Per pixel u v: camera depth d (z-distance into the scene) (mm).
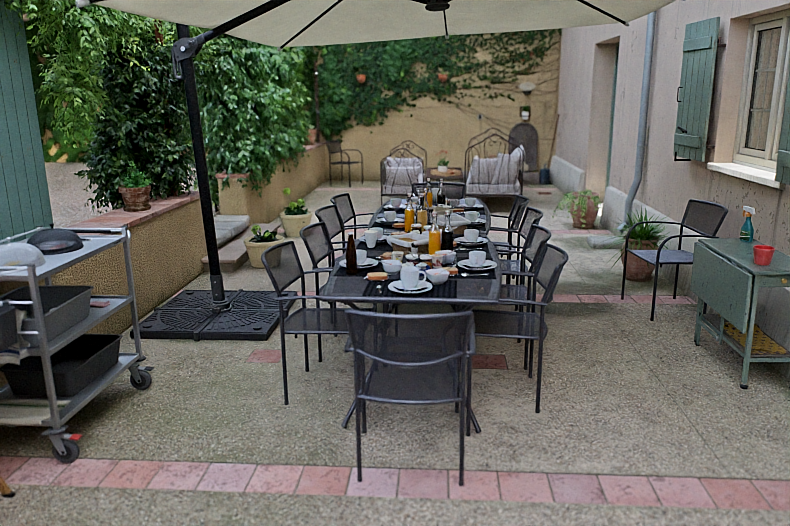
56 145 14355
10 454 3118
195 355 4288
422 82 12292
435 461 3019
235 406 3576
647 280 5836
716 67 5174
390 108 12464
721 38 5085
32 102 4664
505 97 12294
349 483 2858
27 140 4611
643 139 6865
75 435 3016
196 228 6128
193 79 4577
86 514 2662
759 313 4259
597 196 7958
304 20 5261
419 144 12636
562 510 2655
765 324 4170
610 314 4992
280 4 4382
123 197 5180
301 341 4512
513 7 5236
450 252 3641
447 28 5678
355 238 5759
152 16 3621
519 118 12378
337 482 2864
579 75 10368
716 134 5164
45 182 4824
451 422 3376
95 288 4341
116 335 3673
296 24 5251
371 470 2954
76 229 3602
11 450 3153
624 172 7762
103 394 3738
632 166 7437
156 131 5756
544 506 2682
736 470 2922
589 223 8131
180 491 2811
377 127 12611
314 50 12331
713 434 3230
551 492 2782
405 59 12155
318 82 12365
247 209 7727
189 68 4550
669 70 6248
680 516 2609
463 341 2634
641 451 3084
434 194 5699
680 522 2573
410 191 9246
